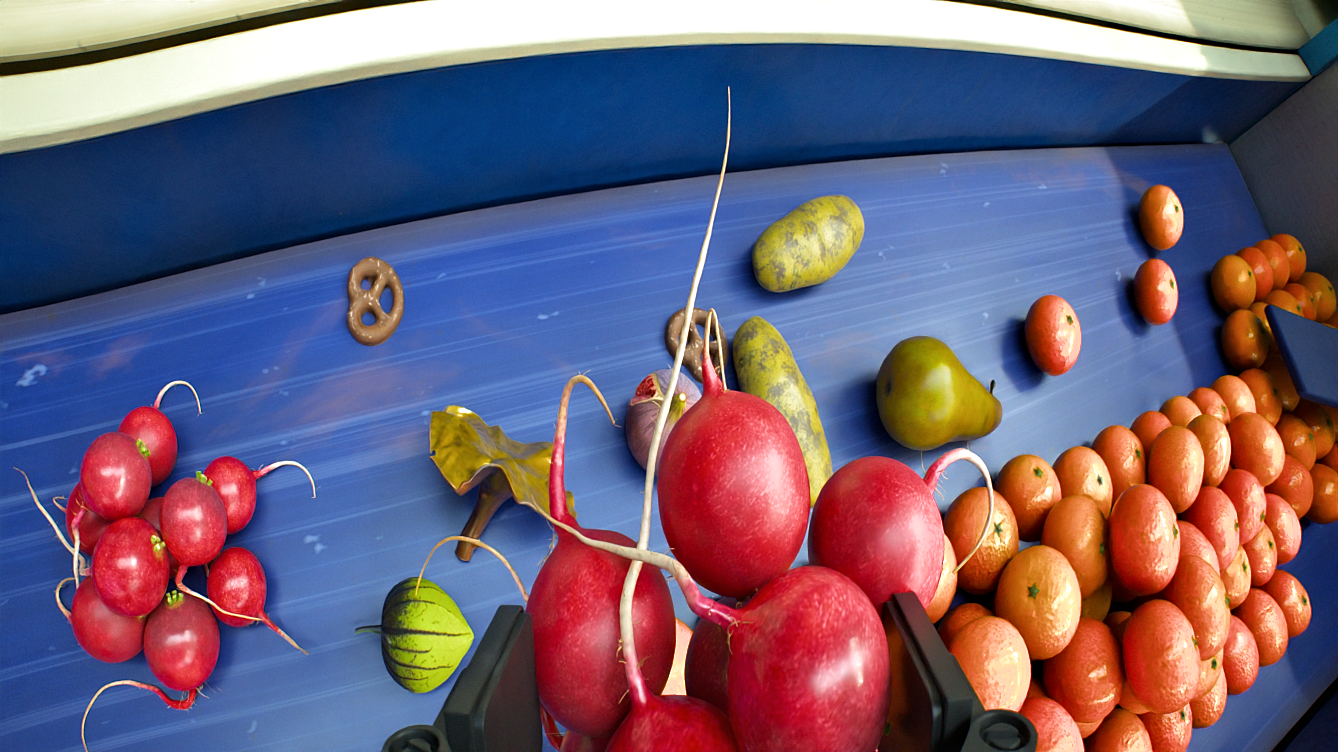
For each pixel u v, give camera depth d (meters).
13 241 0.286
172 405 0.332
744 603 0.162
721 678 0.152
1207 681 0.373
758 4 0.380
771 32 0.380
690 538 0.146
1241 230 0.721
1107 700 0.343
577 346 0.412
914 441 0.415
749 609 0.130
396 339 0.382
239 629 0.309
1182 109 0.657
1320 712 0.491
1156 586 0.349
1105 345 0.553
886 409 0.424
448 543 0.356
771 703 0.117
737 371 0.418
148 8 0.272
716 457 0.143
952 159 0.562
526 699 0.140
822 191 0.504
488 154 0.393
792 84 0.432
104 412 0.318
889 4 0.419
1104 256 0.594
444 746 0.106
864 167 0.525
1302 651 0.519
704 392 0.157
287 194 0.353
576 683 0.143
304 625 0.321
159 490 0.316
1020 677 0.330
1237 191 0.751
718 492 0.142
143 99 0.261
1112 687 0.343
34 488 0.294
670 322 0.426
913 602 0.135
